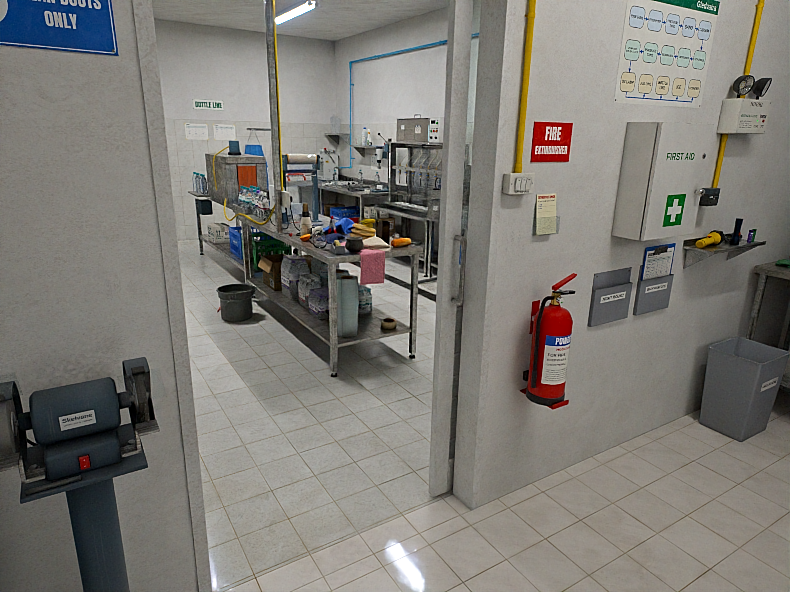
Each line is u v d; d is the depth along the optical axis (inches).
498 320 80.15
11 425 40.82
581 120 78.61
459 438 87.96
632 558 78.97
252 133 305.88
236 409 118.63
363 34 288.86
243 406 119.97
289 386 129.78
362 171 310.87
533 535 82.94
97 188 48.07
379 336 139.83
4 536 51.46
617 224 87.94
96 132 46.96
